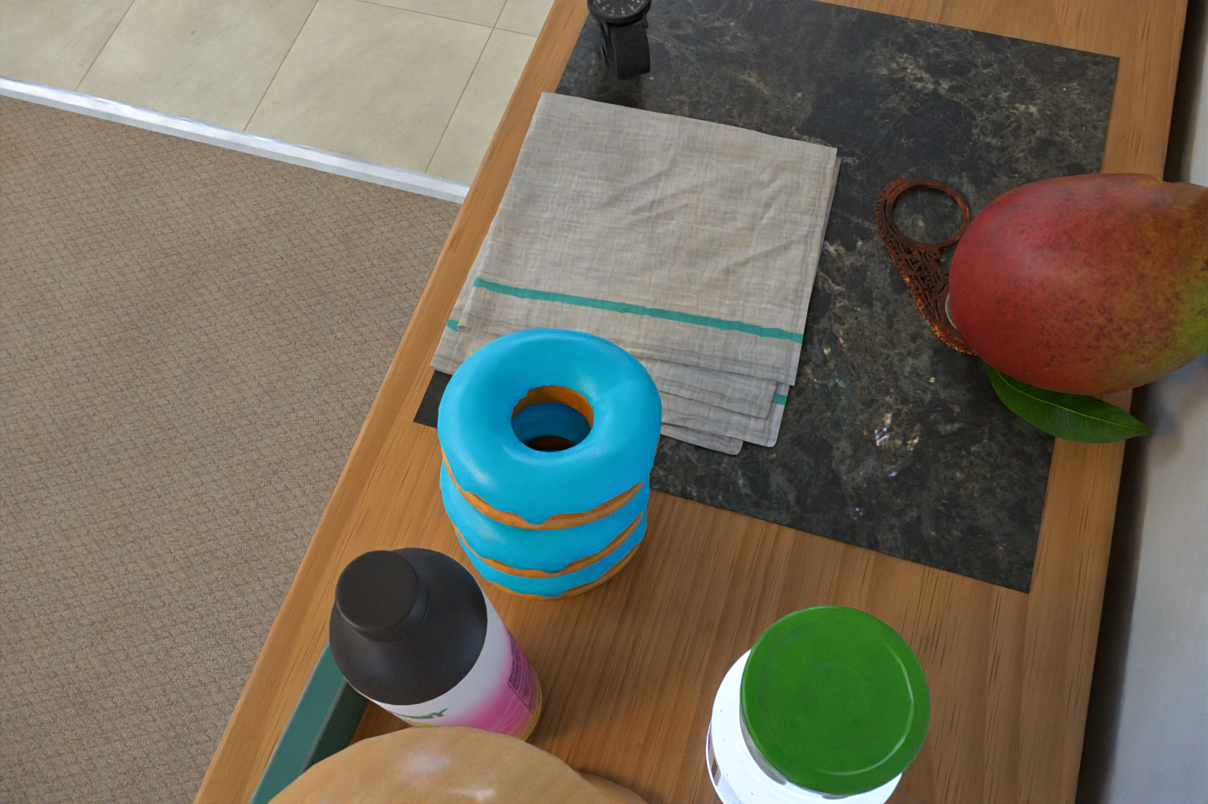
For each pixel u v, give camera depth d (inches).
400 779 9.38
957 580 20.54
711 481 21.66
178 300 60.83
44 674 52.24
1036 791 18.89
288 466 56.08
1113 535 22.95
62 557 54.73
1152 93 25.04
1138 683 19.24
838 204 24.26
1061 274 18.58
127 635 52.80
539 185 24.76
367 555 12.80
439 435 17.98
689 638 20.40
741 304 23.13
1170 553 19.40
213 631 52.61
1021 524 20.89
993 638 20.04
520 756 9.65
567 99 25.47
